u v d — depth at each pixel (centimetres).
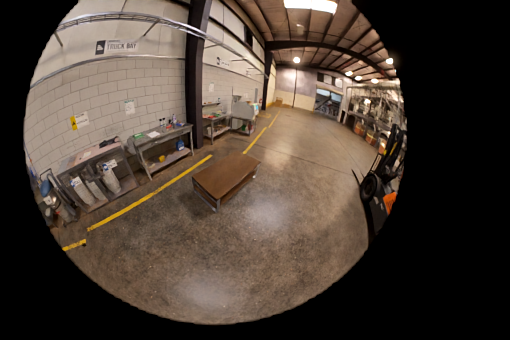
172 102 260.7
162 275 39.9
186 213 140.5
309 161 252.2
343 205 85.4
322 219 88.4
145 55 159.9
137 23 104.9
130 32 106.9
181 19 174.1
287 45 623.8
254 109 382.4
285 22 369.7
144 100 199.1
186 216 135.4
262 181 205.9
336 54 421.6
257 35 578.4
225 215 140.4
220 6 235.7
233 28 347.7
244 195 176.5
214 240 101.4
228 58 389.9
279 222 115.7
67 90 50.9
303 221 102.6
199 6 158.7
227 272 55.4
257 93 811.3
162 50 185.4
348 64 419.4
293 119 748.0
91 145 118.5
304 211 119.6
